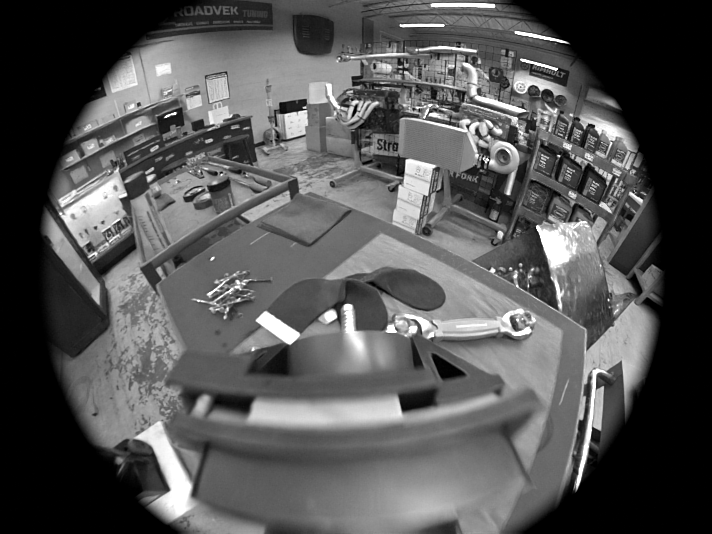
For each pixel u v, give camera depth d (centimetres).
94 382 85.4
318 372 8.4
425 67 179.1
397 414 5.2
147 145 155.1
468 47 516.7
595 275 59.6
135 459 17.5
